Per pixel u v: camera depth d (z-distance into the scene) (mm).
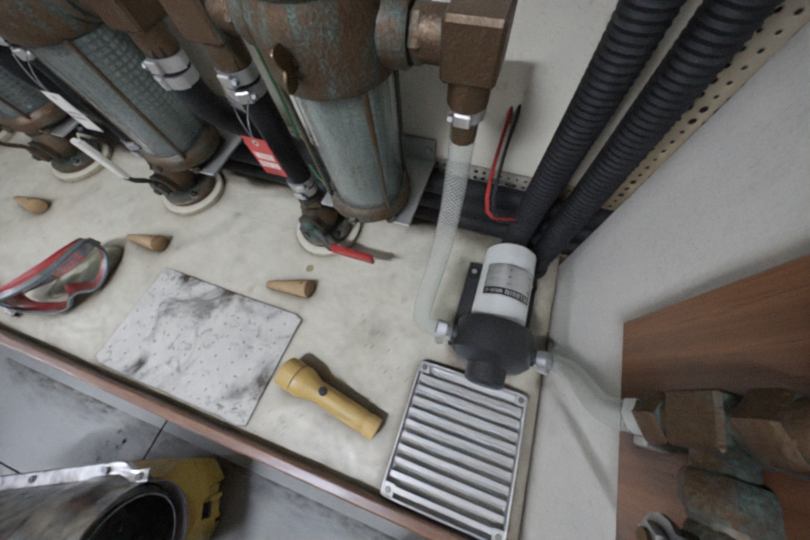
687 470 126
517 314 371
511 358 334
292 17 171
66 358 461
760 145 182
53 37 271
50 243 568
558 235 379
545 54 263
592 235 396
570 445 300
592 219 396
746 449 114
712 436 121
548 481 323
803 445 94
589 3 224
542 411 393
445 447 380
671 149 315
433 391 409
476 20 169
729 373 142
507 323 348
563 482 293
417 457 385
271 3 169
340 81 205
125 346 467
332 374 437
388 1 182
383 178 306
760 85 194
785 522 107
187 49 390
